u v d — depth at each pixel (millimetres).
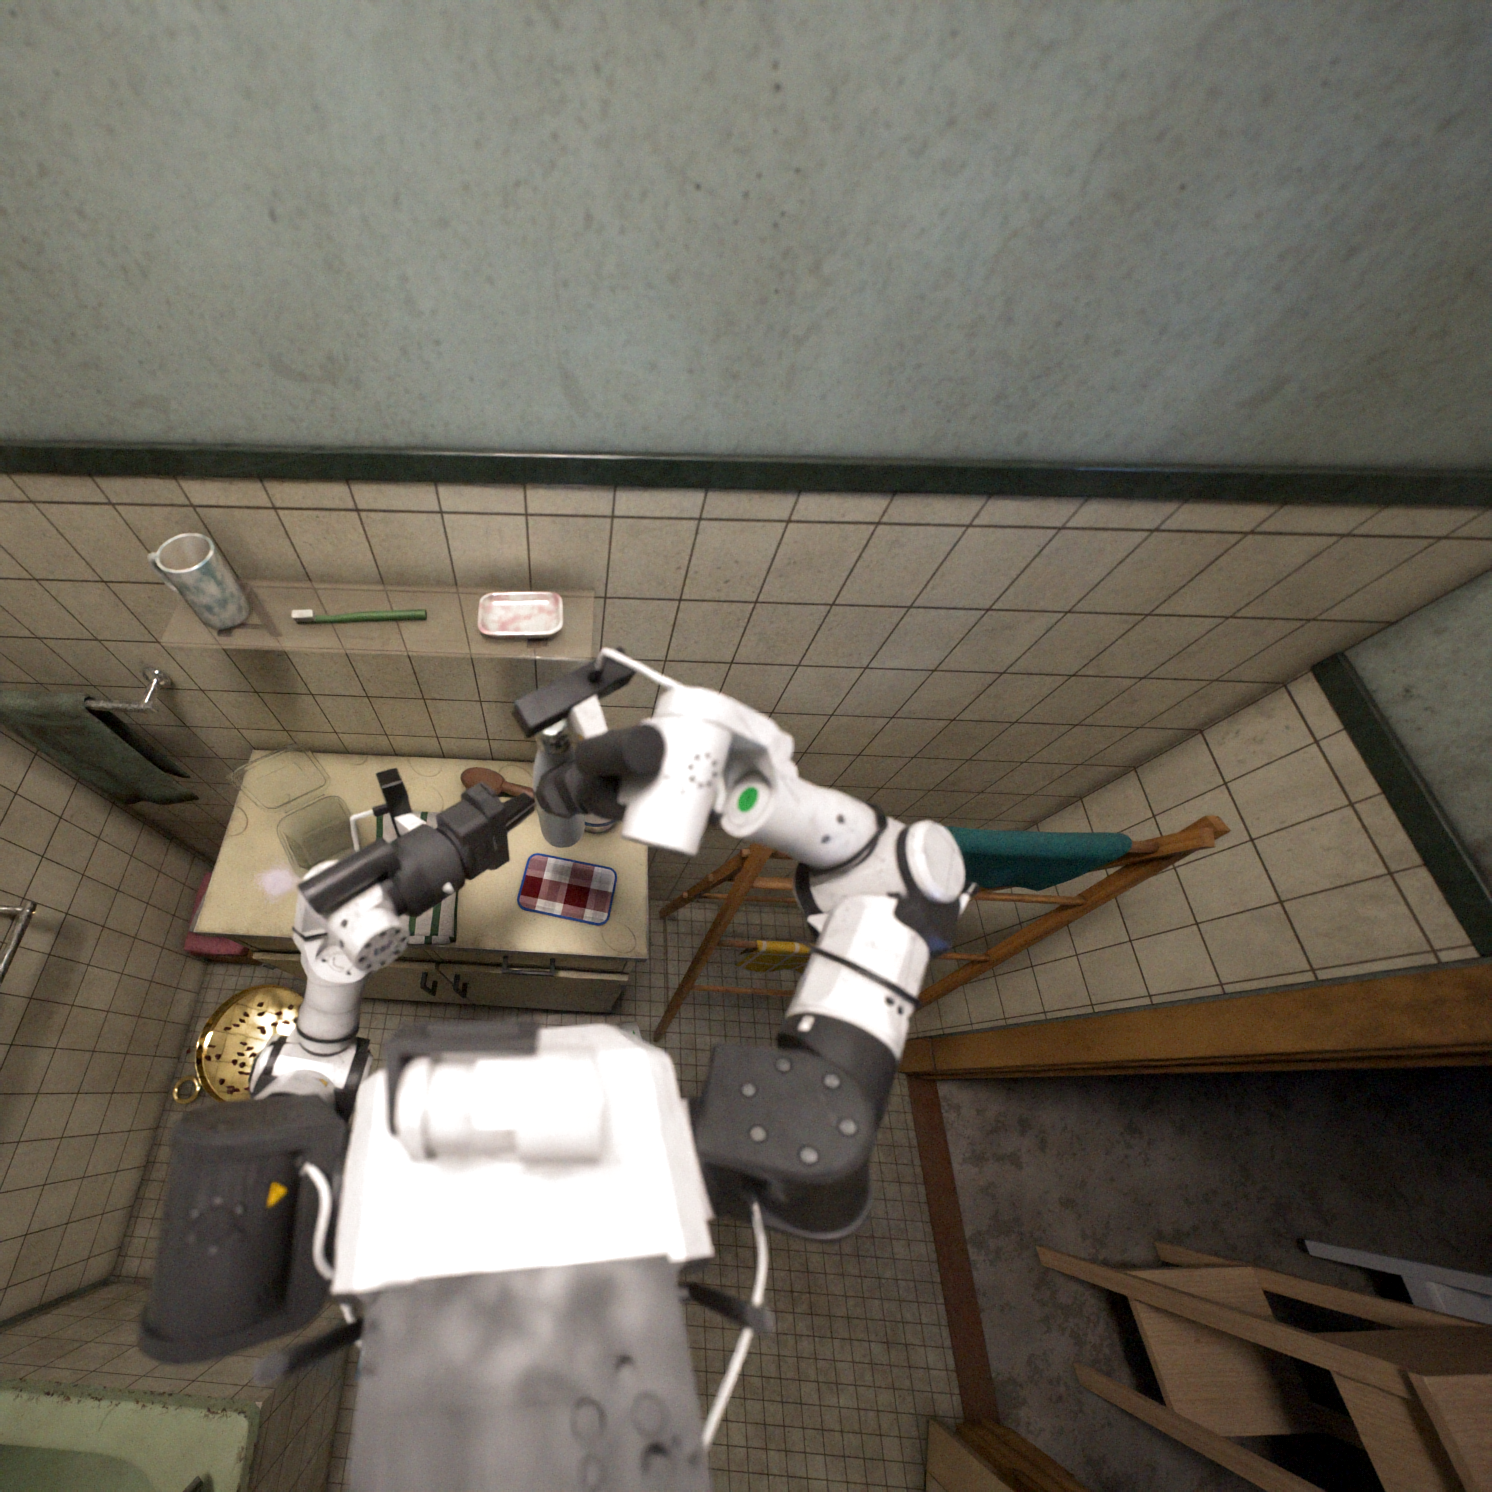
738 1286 1416
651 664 825
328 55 353
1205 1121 1542
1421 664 657
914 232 408
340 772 1085
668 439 547
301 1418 1129
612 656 425
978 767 1014
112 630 832
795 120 365
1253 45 329
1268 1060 792
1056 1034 1097
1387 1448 843
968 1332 1368
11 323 494
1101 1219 1457
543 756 585
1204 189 381
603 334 475
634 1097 372
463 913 968
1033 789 1070
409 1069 289
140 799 1191
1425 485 533
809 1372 1347
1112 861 806
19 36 354
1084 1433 1295
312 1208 370
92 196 418
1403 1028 644
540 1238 325
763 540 632
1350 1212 1453
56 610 801
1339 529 579
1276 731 784
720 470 562
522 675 865
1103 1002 1015
